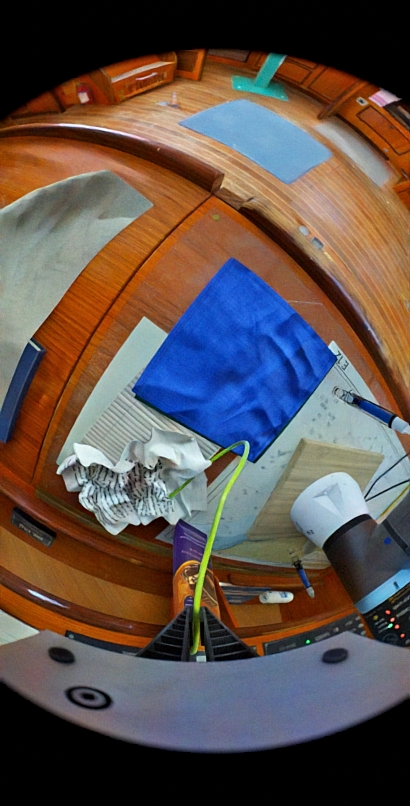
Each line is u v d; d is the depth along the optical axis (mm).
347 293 194
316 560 455
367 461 304
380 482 370
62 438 228
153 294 193
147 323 202
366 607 122
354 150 583
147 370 211
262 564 402
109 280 180
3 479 225
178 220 168
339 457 285
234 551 359
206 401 232
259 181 739
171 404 227
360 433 301
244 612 492
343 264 969
